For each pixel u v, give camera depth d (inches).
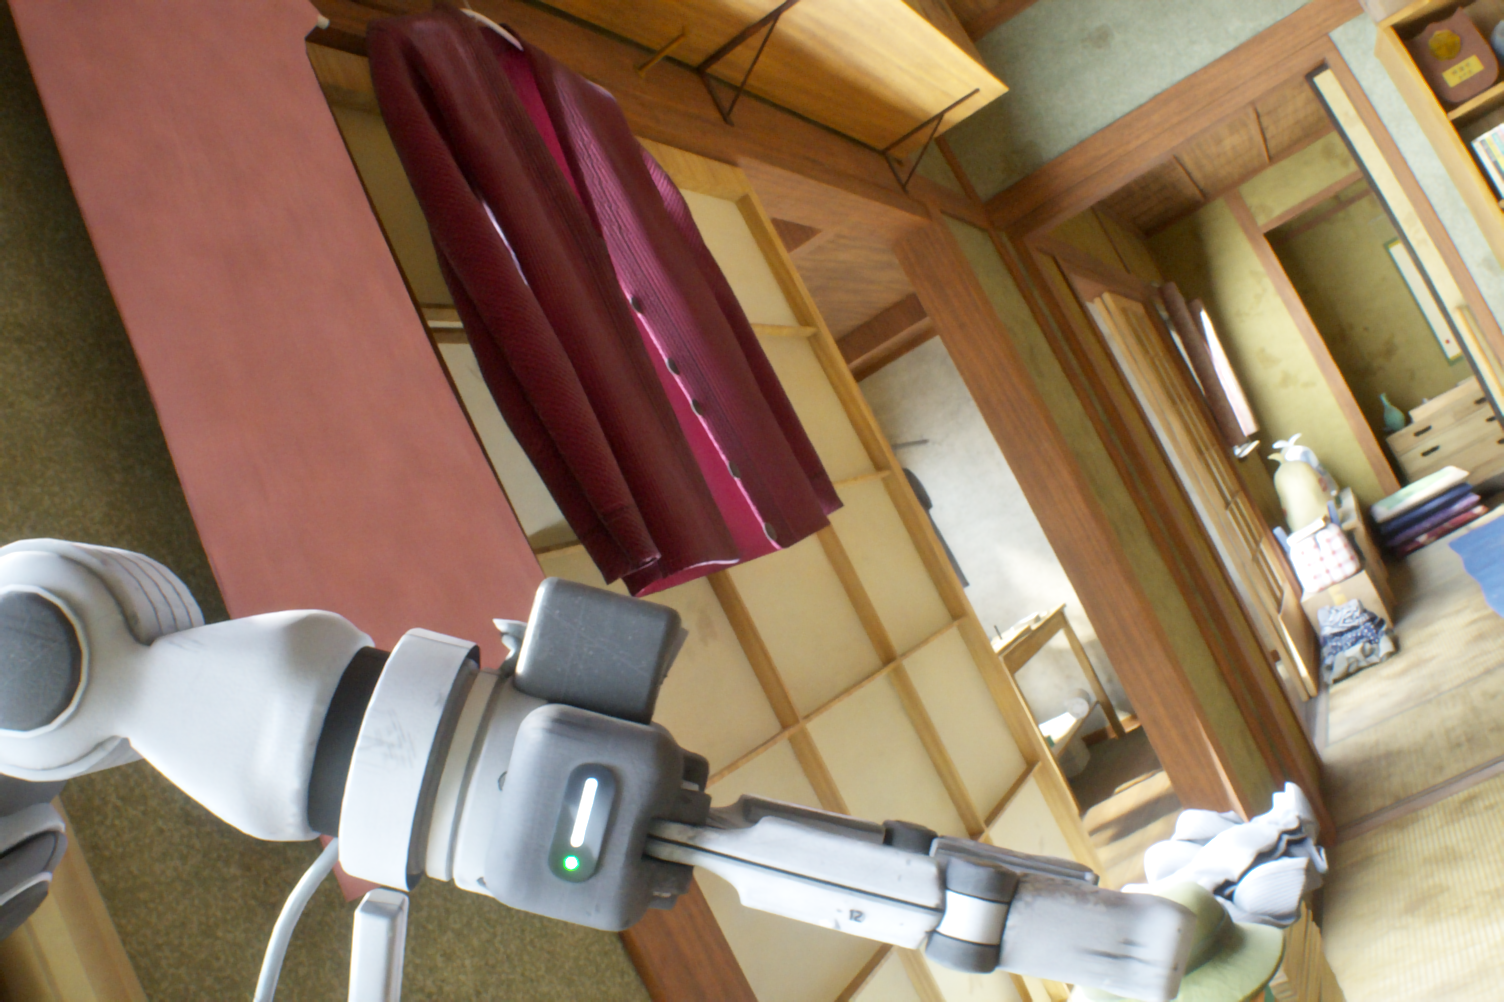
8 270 26.65
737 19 69.80
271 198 31.49
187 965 22.75
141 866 22.99
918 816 55.76
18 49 29.69
